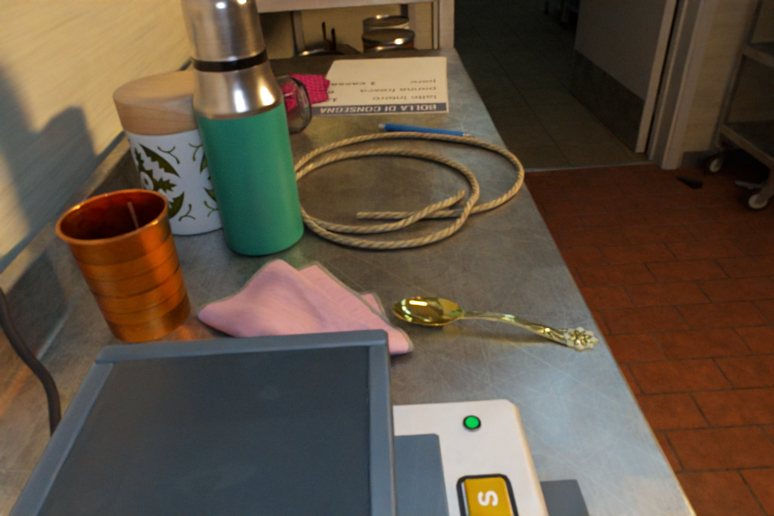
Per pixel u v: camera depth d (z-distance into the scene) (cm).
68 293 50.2
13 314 42.7
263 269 51.7
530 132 307.2
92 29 65.0
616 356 166.4
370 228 57.3
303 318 45.6
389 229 57.5
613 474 33.8
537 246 54.3
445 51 113.2
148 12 81.5
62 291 49.3
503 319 43.8
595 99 319.1
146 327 45.1
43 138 54.2
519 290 48.8
